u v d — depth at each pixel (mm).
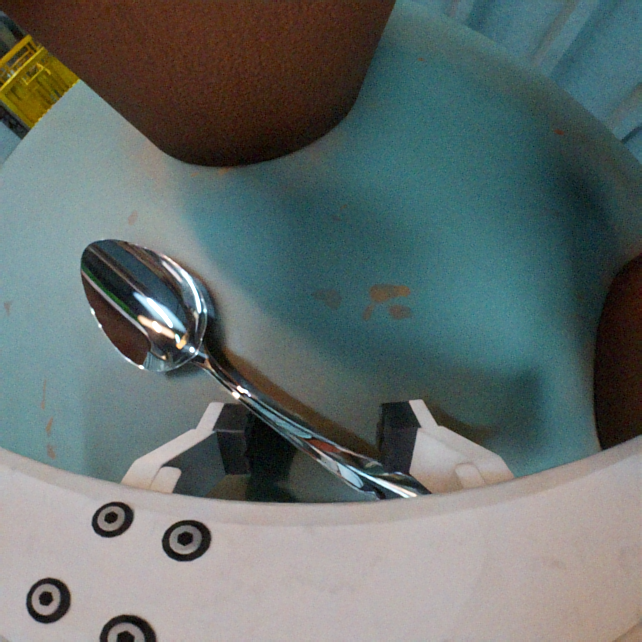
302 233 118
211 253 116
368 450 103
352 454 90
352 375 108
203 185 122
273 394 106
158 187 122
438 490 75
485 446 103
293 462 102
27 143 132
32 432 100
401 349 110
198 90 71
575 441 102
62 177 125
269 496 99
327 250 117
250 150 111
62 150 129
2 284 113
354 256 116
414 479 95
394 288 114
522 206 122
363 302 113
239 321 111
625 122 154
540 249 118
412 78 137
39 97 622
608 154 133
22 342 108
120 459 100
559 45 148
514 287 115
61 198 122
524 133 132
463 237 119
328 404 106
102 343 109
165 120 84
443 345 110
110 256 109
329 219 119
